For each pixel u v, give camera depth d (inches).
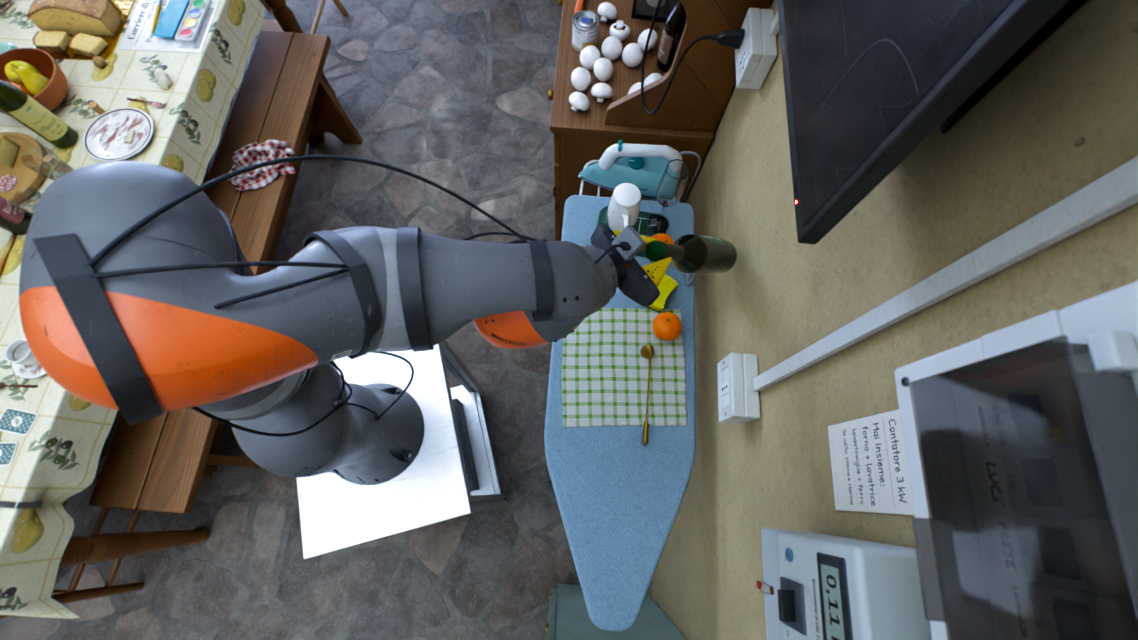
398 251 18.19
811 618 18.51
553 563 69.19
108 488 54.83
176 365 13.80
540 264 20.44
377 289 17.55
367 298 17.22
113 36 59.86
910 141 13.91
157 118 56.19
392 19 101.65
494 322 22.90
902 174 20.15
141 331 13.31
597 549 38.66
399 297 18.07
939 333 17.49
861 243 22.68
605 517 39.43
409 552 69.44
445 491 42.52
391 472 41.79
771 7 36.75
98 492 54.68
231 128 70.72
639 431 41.66
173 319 13.76
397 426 40.06
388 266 17.86
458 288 19.26
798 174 20.09
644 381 43.03
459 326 20.15
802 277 28.32
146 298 13.48
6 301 48.81
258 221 65.90
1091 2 13.00
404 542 69.85
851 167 16.11
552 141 92.36
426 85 96.22
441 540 69.94
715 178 48.60
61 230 13.24
